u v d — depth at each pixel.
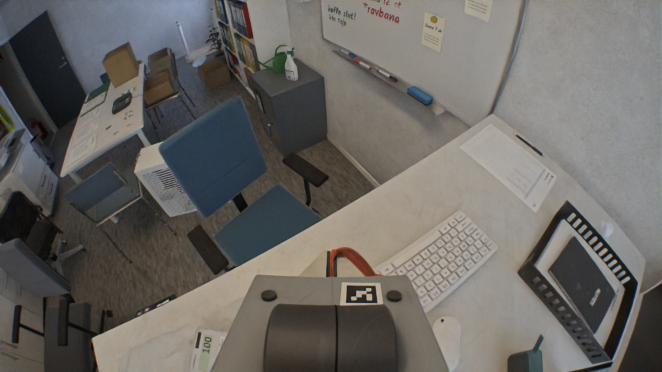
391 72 1.258
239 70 2.948
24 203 1.060
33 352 0.866
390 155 1.648
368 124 1.709
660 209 0.318
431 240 0.520
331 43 1.581
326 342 0.060
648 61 0.256
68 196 1.093
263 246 1.227
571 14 0.418
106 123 1.644
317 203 1.940
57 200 2.143
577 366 0.280
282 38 2.030
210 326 0.446
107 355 0.377
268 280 0.109
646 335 0.095
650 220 0.359
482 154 0.693
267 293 0.097
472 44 0.785
